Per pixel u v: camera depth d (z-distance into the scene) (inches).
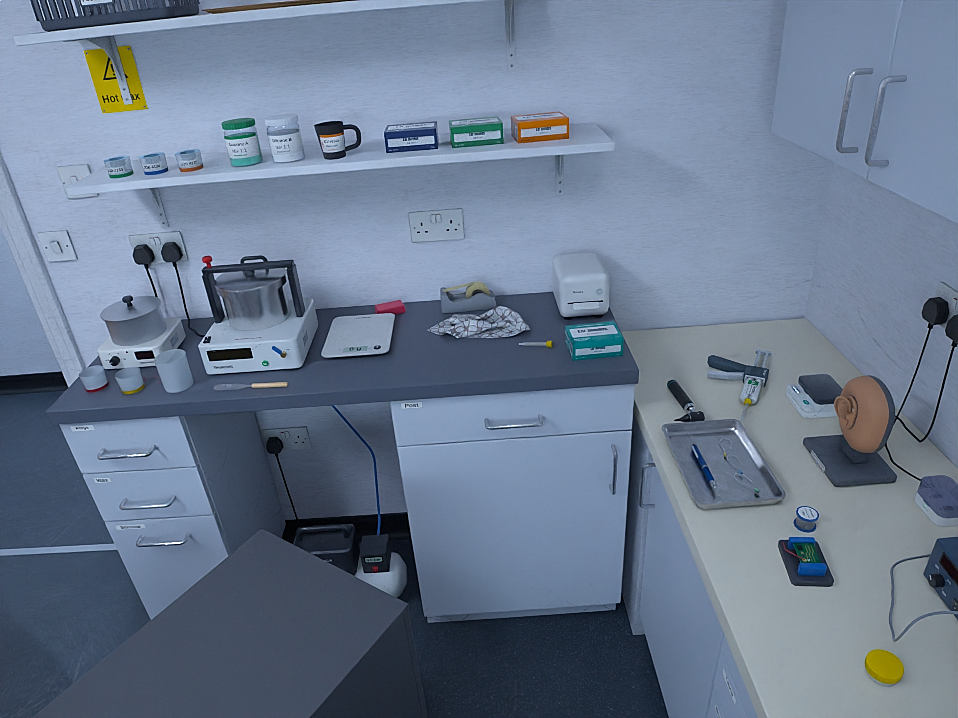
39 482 108.55
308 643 43.51
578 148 58.02
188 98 64.00
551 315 69.74
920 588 43.12
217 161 62.75
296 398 59.84
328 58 62.59
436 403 61.11
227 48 61.89
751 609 42.87
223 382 62.39
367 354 64.02
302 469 86.95
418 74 63.51
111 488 65.26
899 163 39.87
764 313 77.17
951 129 35.14
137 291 73.93
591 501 67.47
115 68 61.77
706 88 64.69
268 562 50.06
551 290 75.11
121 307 65.79
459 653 75.61
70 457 114.18
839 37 45.09
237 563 50.17
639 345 74.05
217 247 71.63
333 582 47.95
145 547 69.31
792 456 55.78
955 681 37.29
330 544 77.40
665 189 69.64
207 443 66.94
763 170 68.83
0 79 62.53
